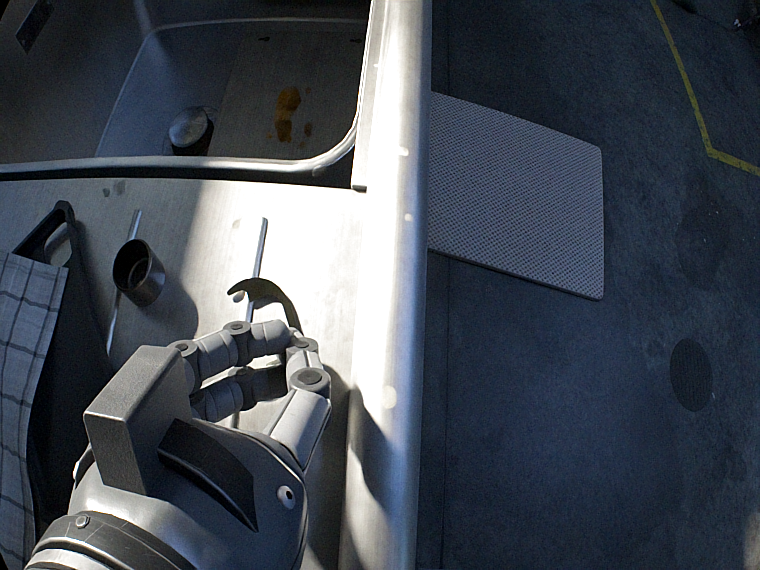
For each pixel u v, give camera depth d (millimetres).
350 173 288
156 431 88
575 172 1367
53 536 62
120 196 248
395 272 219
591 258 1264
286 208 252
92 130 601
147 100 668
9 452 177
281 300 230
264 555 93
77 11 487
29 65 410
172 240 240
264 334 187
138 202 247
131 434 76
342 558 182
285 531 101
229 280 235
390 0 302
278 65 676
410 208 234
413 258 226
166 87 679
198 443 96
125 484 80
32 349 196
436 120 1391
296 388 161
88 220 241
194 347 164
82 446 189
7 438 178
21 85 402
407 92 260
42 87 447
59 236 235
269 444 116
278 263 240
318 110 647
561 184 1345
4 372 185
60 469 182
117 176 263
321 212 253
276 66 675
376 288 218
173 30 732
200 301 229
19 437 174
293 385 162
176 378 100
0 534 165
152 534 74
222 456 98
